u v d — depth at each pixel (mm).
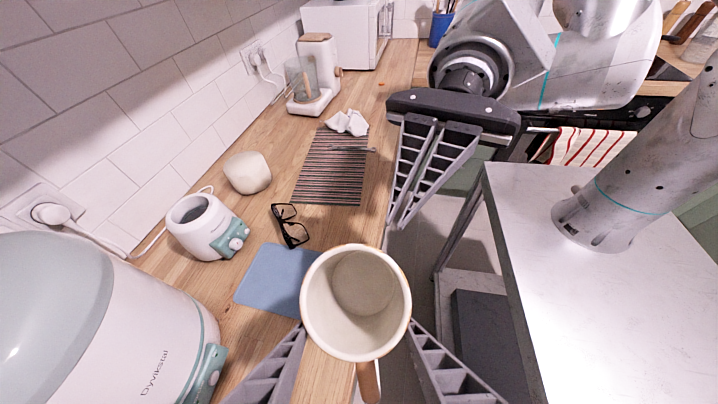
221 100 783
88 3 443
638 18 263
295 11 1136
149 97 570
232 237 521
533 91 323
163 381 295
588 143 1078
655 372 370
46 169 422
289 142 841
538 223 562
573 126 1105
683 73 955
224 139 820
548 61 237
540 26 233
